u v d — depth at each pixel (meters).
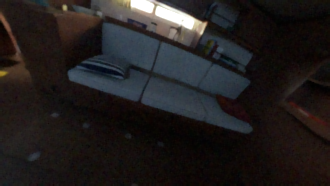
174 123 0.952
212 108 0.982
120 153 0.735
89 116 0.895
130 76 0.940
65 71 0.697
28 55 0.626
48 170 0.481
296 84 0.667
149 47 0.994
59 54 0.614
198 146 1.045
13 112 0.626
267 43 1.005
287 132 0.645
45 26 0.507
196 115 0.839
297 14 0.668
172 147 0.935
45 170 0.474
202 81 1.183
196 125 0.948
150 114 0.899
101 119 0.918
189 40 1.260
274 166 0.646
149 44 0.978
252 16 0.879
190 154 0.931
